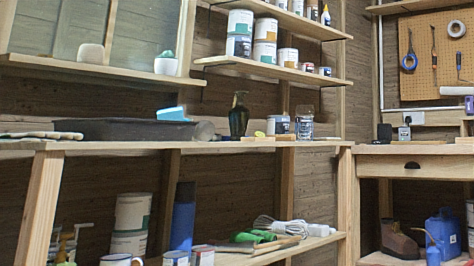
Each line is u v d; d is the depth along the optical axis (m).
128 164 1.715
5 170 1.374
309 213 2.627
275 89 2.520
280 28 2.636
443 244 2.651
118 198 1.525
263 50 2.212
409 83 3.363
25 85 1.453
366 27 3.590
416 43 3.417
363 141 3.292
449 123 3.165
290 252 1.783
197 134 1.641
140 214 1.518
